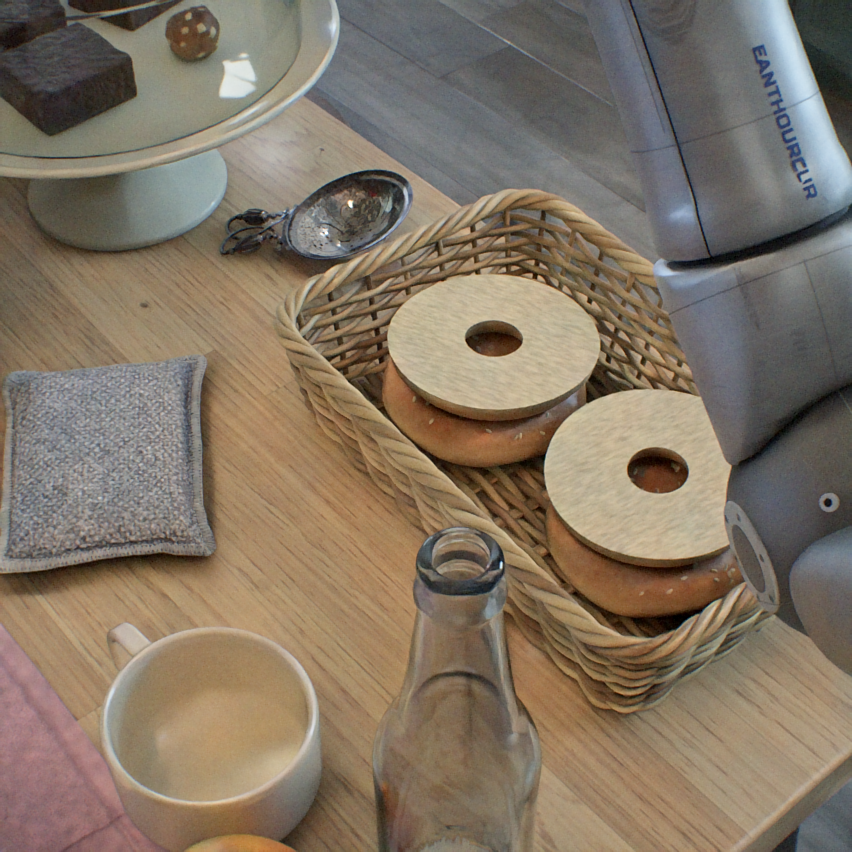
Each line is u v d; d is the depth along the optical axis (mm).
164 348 846
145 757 645
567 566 701
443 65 2735
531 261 900
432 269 821
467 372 742
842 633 446
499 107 2640
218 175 944
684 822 638
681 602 686
